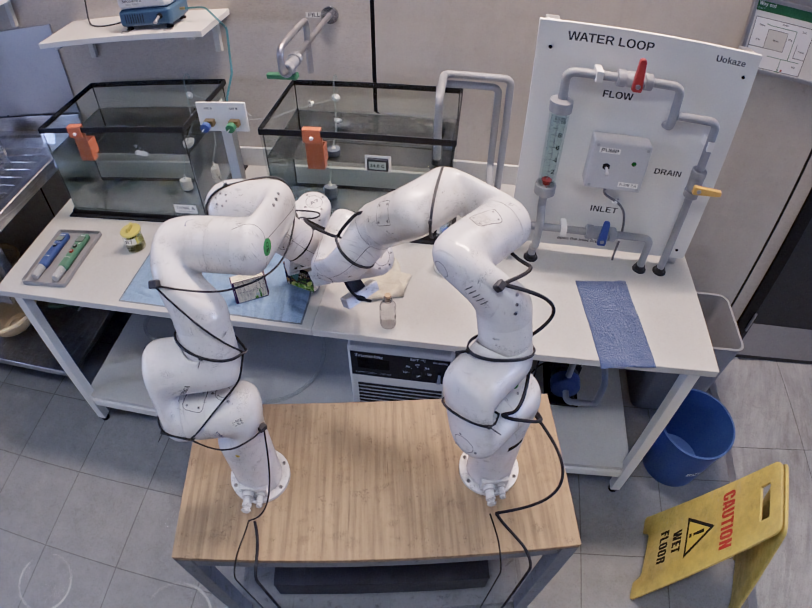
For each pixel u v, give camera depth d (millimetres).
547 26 1056
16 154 1700
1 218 1457
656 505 1733
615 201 1327
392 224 823
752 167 1522
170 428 856
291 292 1396
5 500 1728
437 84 1433
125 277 1444
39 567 1569
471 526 1032
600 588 1550
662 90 1106
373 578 1371
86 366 2169
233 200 829
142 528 1696
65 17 1488
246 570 1484
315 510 1058
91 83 1625
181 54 1558
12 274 1463
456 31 1405
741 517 1222
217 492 1081
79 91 1690
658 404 1976
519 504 1061
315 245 1060
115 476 1826
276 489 1078
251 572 1470
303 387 1901
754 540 1126
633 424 1963
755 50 1254
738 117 1108
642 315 1330
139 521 1712
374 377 1590
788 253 1711
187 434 870
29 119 1776
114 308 1379
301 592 1413
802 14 1146
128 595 1533
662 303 1359
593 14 1303
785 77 1280
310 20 1438
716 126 1098
